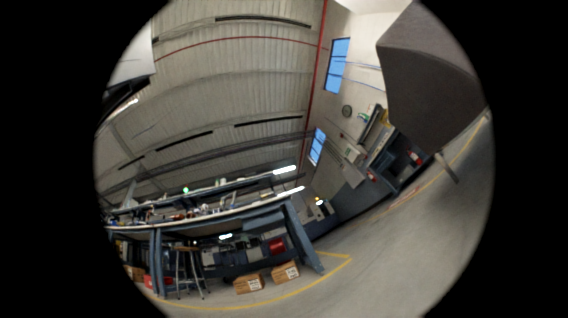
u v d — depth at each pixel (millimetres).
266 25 1623
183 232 788
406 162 1454
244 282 607
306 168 6072
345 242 1189
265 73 2796
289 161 4650
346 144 2955
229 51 1853
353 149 2603
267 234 3218
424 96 186
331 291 323
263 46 2136
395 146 1627
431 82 120
